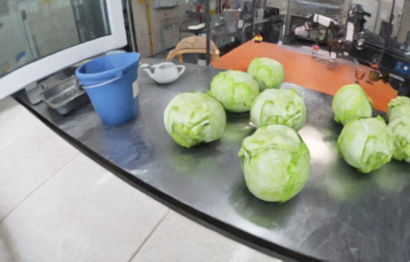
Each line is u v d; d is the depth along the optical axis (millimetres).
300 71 1243
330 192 440
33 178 273
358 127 452
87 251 191
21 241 183
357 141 441
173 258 193
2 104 530
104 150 584
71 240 199
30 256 170
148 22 3789
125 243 204
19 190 250
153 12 3881
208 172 514
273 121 558
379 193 415
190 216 473
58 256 179
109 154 569
